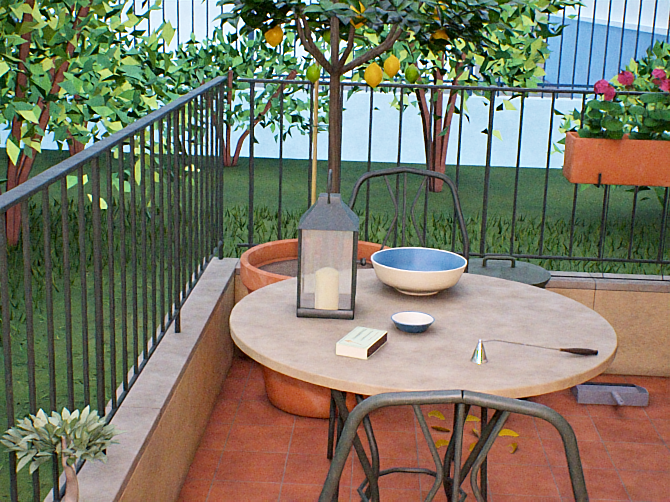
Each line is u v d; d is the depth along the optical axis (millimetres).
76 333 4240
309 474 3074
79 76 5560
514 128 8520
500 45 6939
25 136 4782
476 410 3579
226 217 6409
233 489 2969
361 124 8568
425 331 2103
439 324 2149
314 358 1931
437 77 7058
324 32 3569
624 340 3927
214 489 2966
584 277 3892
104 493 2175
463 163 8609
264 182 7573
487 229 6284
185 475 3017
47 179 1808
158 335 3147
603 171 3655
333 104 3386
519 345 2038
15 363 3893
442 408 3587
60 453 1268
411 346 2012
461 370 1894
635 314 3901
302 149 8640
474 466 1361
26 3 4896
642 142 3625
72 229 5981
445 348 2007
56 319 4405
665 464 3217
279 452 3212
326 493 1412
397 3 2731
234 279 3929
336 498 2715
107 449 2377
